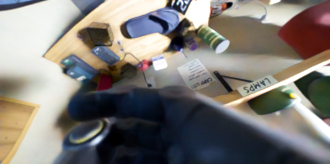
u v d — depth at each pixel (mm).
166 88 52
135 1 314
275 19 428
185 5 341
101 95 50
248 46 416
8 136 217
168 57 607
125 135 59
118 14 335
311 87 210
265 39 397
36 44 391
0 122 213
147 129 57
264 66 341
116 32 390
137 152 67
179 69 513
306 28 227
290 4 435
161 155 64
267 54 359
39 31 419
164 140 50
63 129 386
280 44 354
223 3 516
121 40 428
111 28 371
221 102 144
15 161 219
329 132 103
